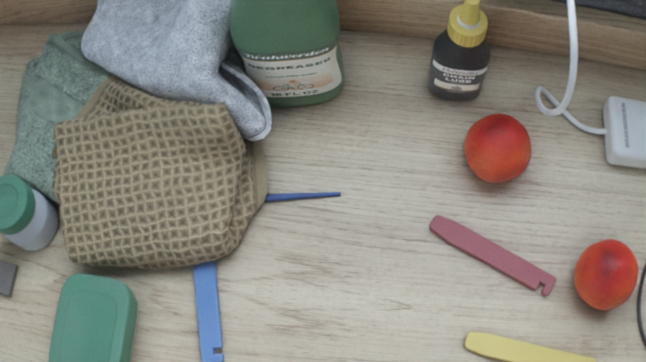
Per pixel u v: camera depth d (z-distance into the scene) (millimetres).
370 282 491
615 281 422
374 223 508
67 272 517
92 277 481
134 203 483
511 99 537
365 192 519
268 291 496
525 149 474
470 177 515
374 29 568
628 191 495
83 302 474
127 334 468
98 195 487
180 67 477
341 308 486
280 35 450
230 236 500
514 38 540
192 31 469
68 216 487
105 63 526
